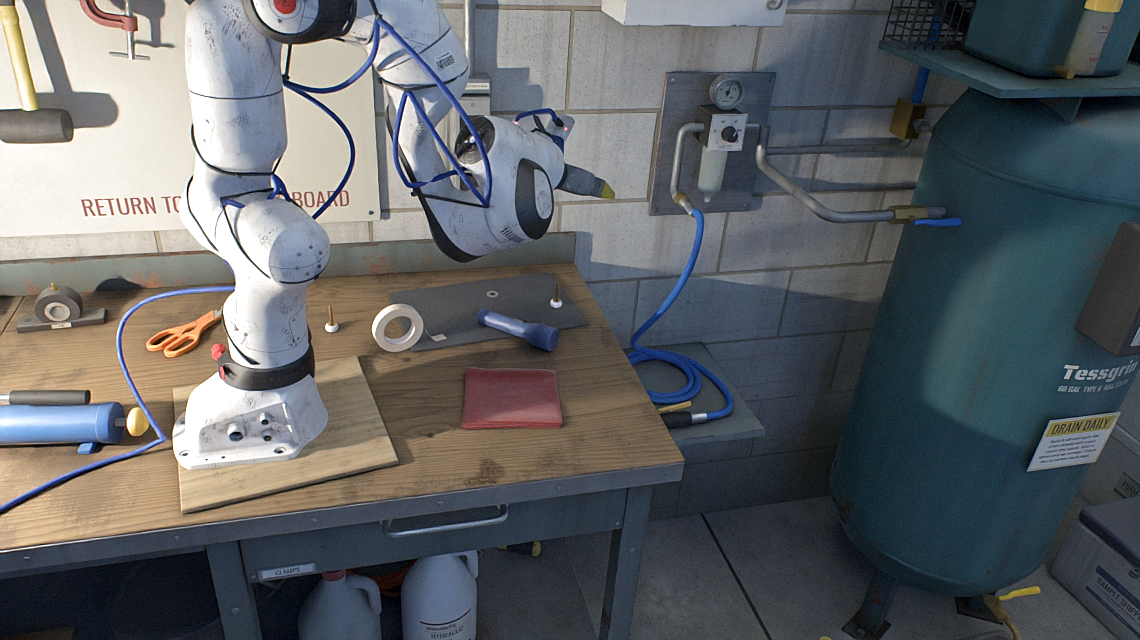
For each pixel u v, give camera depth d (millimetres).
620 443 1303
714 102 1670
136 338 1474
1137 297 1380
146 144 1497
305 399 1226
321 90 1044
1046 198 1426
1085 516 2166
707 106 1721
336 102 1542
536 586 1897
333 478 1192
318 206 1636
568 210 1795
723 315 2053
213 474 1175
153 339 1460
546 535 1348
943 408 1686
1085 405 1598
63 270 1568
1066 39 1357
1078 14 1338
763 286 2038
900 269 1747
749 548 2310
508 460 1251
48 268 1560
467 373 1421
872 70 1807
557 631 1795
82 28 1380
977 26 1480
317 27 910
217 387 1195
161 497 1142
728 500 2412
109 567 1873
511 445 1282
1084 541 2177
